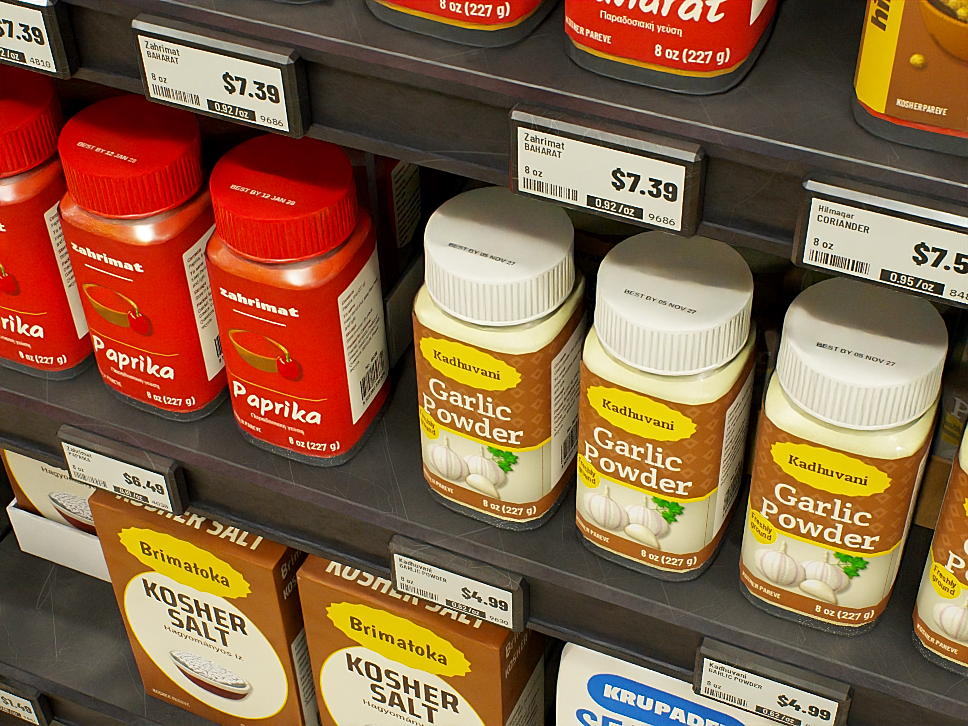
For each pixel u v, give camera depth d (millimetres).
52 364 809
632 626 725
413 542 742
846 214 509
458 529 745
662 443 658
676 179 528
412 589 758
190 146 710
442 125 570
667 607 711
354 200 699
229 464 777
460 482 732
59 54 612
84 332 810
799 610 693
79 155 707
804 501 646
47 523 1067
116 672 1035
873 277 522
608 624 731
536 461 708
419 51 563
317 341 714
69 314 795
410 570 748
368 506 756
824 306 626
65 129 721
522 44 564
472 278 643
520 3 553
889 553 658
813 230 519
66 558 1089
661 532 696
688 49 526
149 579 917
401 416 797
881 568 663
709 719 781
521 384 673
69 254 750
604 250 713
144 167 699
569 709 824
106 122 724
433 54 561
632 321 623
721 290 634
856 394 600
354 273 712
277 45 571
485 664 826
